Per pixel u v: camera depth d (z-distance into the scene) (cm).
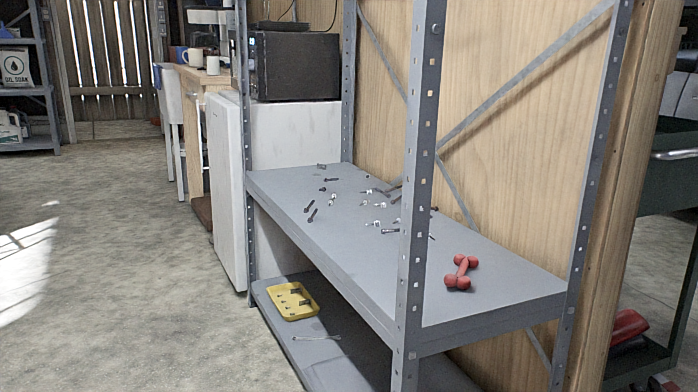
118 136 528.1
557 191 122.9
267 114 202.5
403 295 95.7
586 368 125.0
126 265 250.9
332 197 172.4
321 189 173.3
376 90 197.3
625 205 113.2
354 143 220.2
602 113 102.9
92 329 198.9
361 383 154.2
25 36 460.1
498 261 128.4
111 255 261.2
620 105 105.8
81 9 565.9
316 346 173.8
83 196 346.9
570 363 125.7
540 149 126.2
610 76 100.8
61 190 357.7
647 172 129.9
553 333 129.4
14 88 435.8
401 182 188.2
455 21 150.0
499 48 135.0
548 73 121.4
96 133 538.7
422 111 84.2
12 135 433.8
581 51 112.7
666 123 156.6
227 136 200.7
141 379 171.8
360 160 216.8
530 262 128.4
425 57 81.5
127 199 343.3
